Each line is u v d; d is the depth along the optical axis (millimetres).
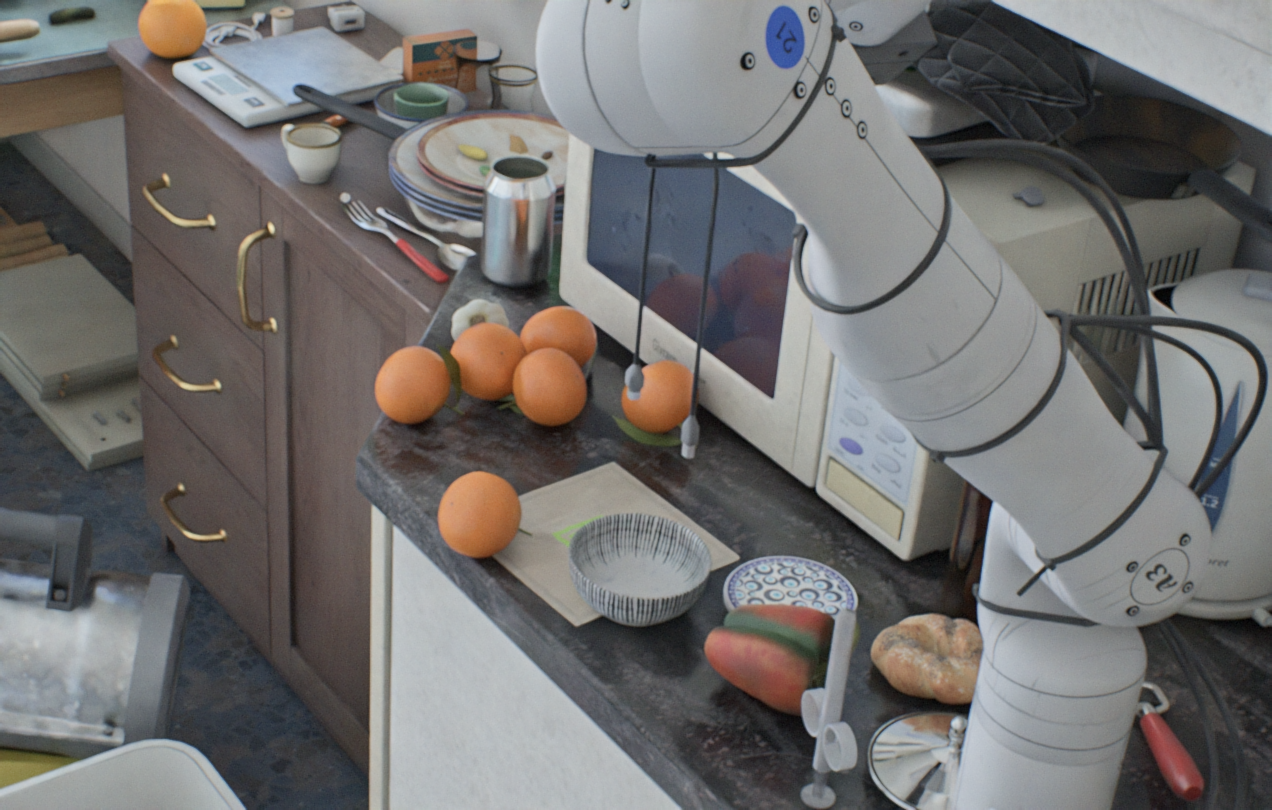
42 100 2833
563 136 2351
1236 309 1523
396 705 1857
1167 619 1240
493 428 1774
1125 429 1613
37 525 2409
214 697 2828
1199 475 1198
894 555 1657
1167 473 1115
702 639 1547
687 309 1809
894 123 941
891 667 1504
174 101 2546
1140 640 1223
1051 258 1548
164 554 3094
